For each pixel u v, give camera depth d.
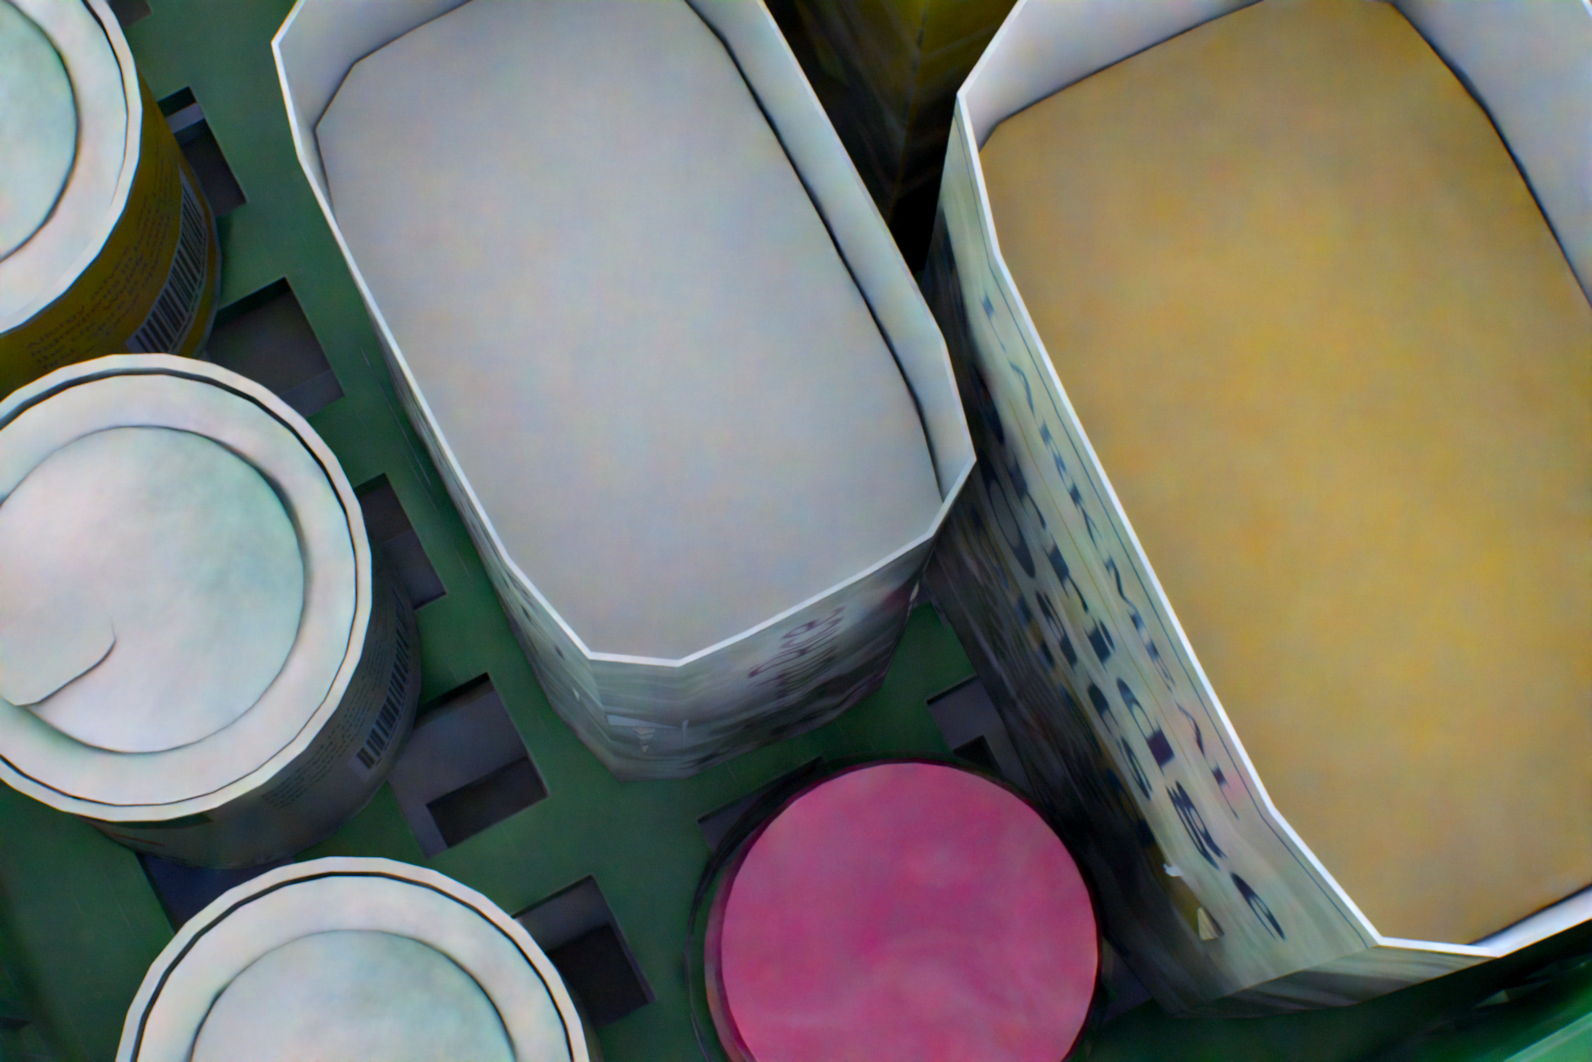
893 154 0.636
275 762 0.612
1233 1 0.562
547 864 0.718
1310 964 0.541
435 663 0.723
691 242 0.596
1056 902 0.606
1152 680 0.526
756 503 0.590
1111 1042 0.715
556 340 0.593
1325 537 0.554
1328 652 0.552
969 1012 0.604
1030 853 0.608
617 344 0.593
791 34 0.671
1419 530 0.555
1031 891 0.607
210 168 0.923
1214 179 0.562
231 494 0.622
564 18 0.601
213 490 0.622
